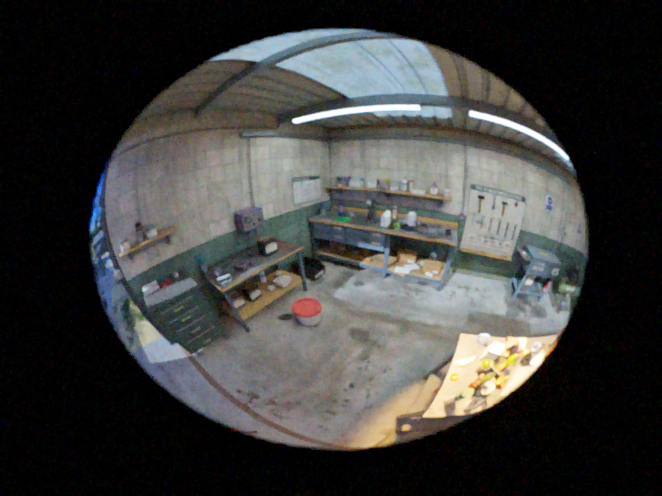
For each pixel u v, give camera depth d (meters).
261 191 2.288
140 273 1.047
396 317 2.116
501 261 2.387
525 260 1.871
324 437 0.484
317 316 2.013
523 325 1.354
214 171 1.637
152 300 0.980
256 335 1.809
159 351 1.015
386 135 2.537
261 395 0.988
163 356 0.974
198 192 1.555
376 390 1.126
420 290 2.589
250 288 2.061
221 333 1.570
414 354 1.520
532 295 1.840
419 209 2.886
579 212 0.802
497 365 0.499
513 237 2.090
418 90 1.054
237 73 0.620
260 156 2.086
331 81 1.057
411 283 2.775
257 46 0.240
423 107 1.484
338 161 3.216
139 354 0.620
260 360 1.455
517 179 1.752
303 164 2.775
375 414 0.814
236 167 1.860
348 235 2.946
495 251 2.390
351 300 2.484
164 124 0.799
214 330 1.491
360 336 1.862
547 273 1.447
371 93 1.314
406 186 2.759
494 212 2.197
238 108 1.460
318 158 3.018
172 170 1.190
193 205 1.547
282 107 1.692
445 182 2.478
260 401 0.902
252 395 0.958
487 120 1.215
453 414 0.279
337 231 3.005
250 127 1.750
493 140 1.700
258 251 2.245
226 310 1.883
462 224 2.595
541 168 1.327
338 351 1.659
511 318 1.594
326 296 2.576
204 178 1.562
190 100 0.767
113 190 0.564
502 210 2.102
